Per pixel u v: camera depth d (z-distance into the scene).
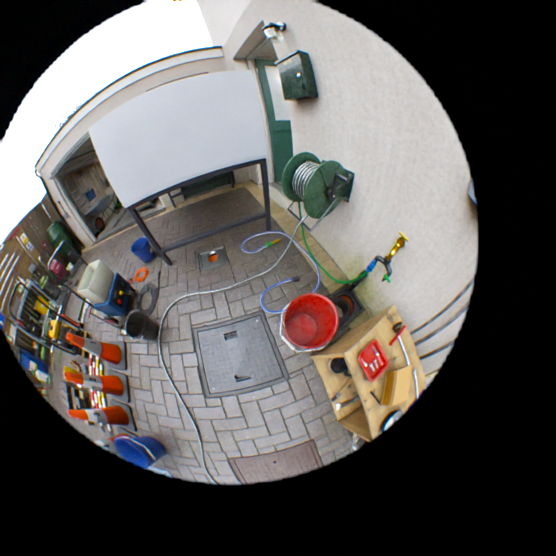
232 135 0.765
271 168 2.048
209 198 2.236
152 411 0.319
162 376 0.560
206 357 0.670
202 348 0.720
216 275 1.142
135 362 0.621
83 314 0.923
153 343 0.756
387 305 0.417
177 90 0.488
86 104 0.694
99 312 0.977
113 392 0.308
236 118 0.696
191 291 1.068
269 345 0.667
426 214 0.167
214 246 1.403
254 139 0.811
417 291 0.213
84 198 2.342
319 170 0.523
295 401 0.348
